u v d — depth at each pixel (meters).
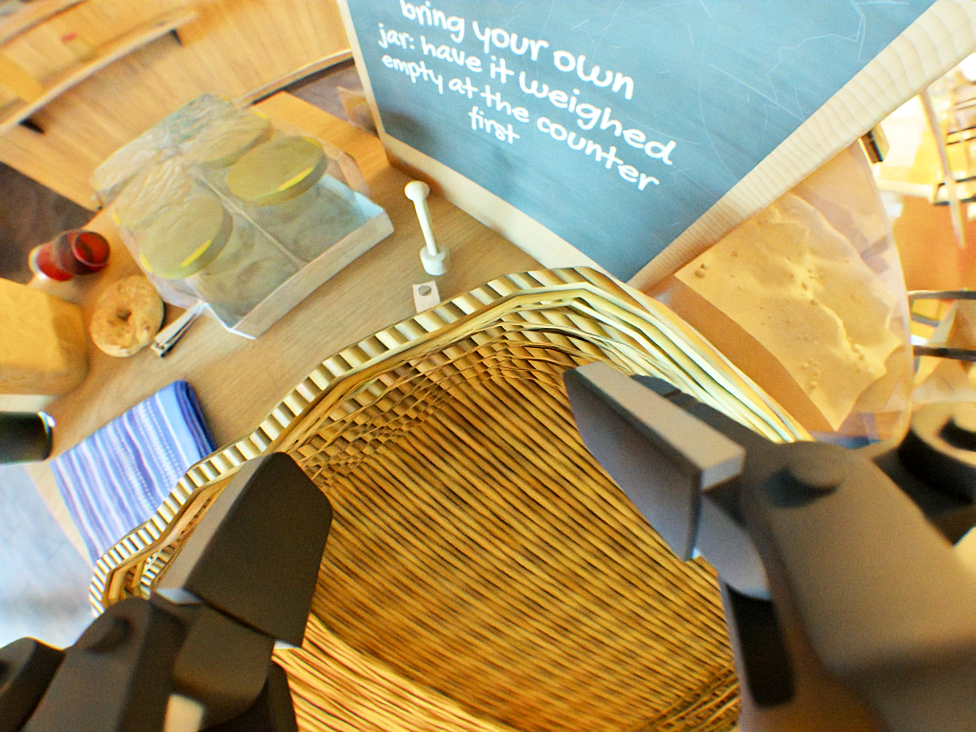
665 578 0.161
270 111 0.297
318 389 0.078
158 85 0.810
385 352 0.081
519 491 0.167
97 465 0.206
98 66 0.537
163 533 0.068
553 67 0.098
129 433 0.214
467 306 0.084
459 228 0.275
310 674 0.105
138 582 0.075
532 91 0.116
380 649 0.144
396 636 0.147
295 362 0.247
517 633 0.151
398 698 0.118
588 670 0.147
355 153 0.286
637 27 0.065
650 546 0.165
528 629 0.152
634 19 0.063
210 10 0.665
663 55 0.070
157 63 0.726
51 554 0.823
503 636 0.150
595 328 0.105
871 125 0.050
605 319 0.100
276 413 0.076
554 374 0.154
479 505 0.165
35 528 0.837
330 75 1.370
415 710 0.116
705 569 0.163
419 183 0.159
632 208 0.150
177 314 0.248
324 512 0.062
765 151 0.080
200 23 0.690
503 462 0.169
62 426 0.218
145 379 0.235
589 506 0.167
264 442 0.075
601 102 0.103
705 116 0.083
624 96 0.094
